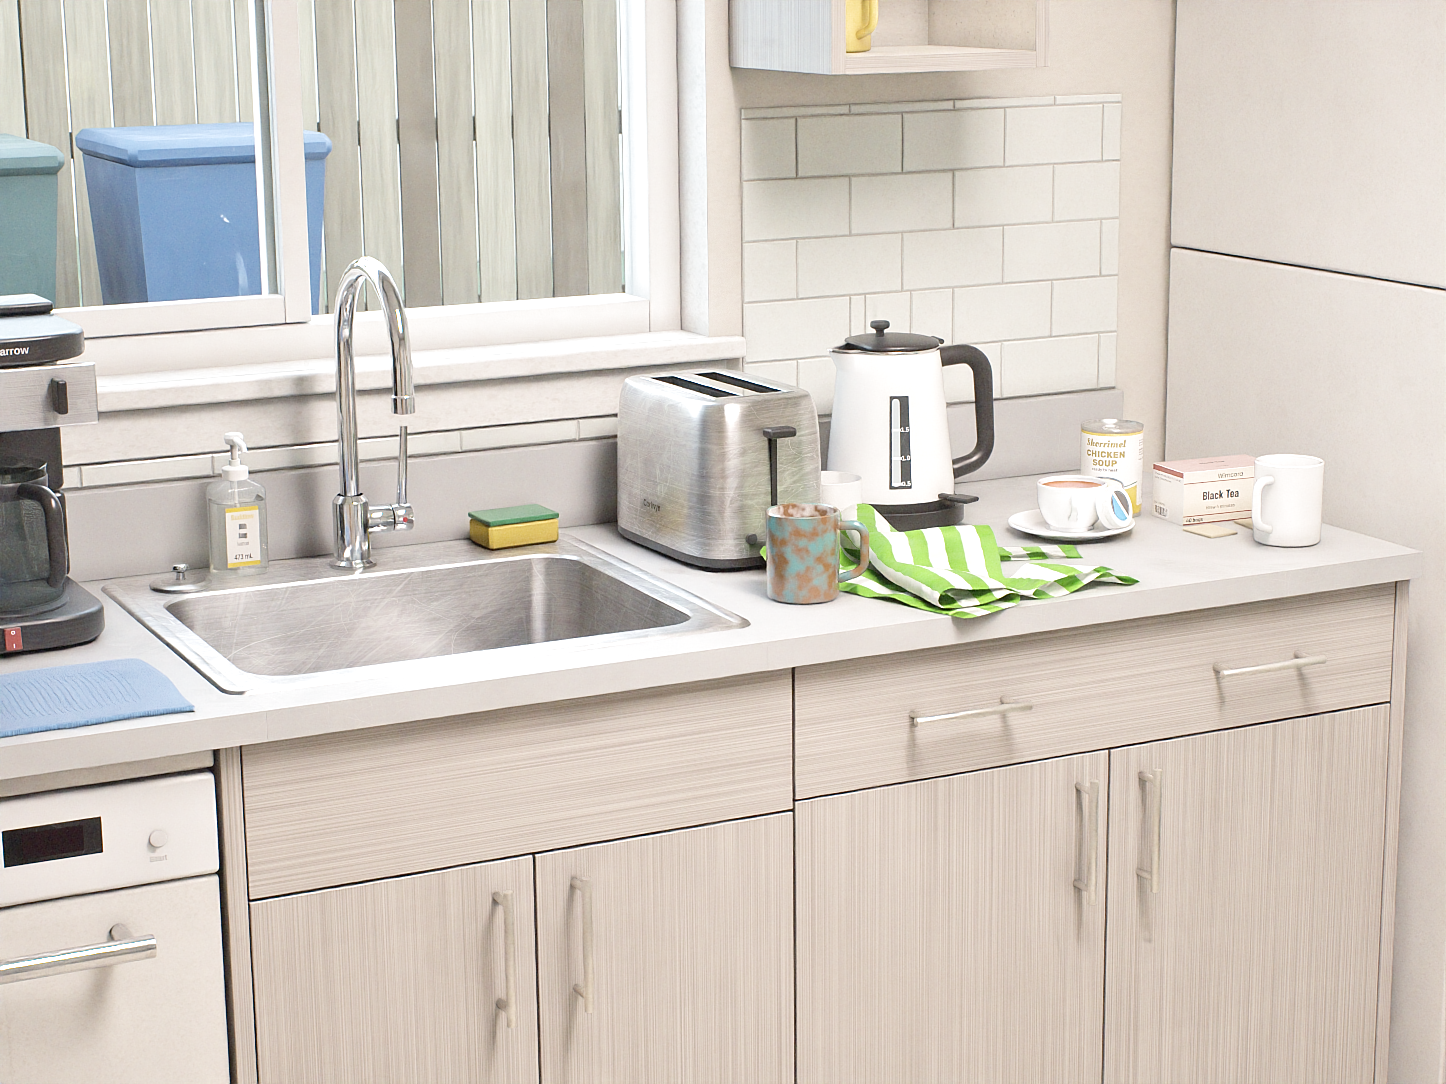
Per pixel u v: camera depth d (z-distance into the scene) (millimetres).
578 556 3087
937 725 2846
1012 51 3131
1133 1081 3058
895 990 2887
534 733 2638
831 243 3357
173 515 3030
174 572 3040
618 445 3165
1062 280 3520
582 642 2704
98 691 2542
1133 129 3529
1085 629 2908
